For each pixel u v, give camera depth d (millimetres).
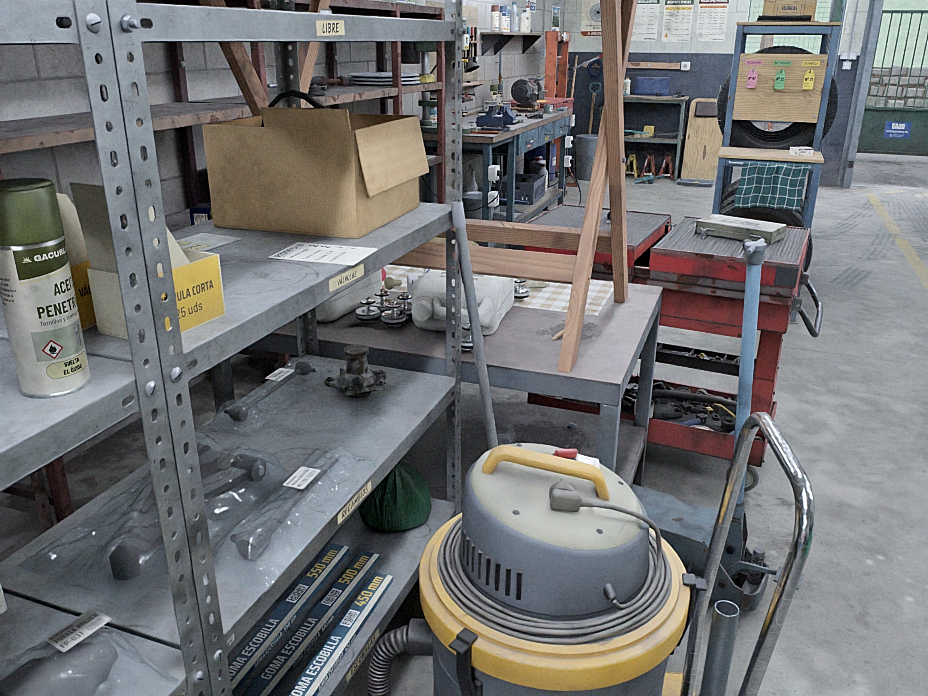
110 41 685
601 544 1105
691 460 2792
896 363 3637
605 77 1586
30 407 713
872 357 3706
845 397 3288
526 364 1728
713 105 8193
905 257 5431
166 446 829
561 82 7665
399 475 1723
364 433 1488
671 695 1563
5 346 854
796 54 3983
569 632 1091
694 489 2612
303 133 1280
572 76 8676
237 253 1231
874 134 9907
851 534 2373
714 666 1187
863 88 7645
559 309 2078
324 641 1426
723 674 1189
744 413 1894
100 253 848
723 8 7908
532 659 1080
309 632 1427
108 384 761
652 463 2772
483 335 1897
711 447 2535
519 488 1177
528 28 6885
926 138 9717
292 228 1351
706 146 8246
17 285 689
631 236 2500
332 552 1651
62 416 696
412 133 1469
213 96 3244
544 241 2055
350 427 1511
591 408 2688
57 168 2561
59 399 729
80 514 1229
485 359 1755
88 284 899
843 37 7627
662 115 8481
